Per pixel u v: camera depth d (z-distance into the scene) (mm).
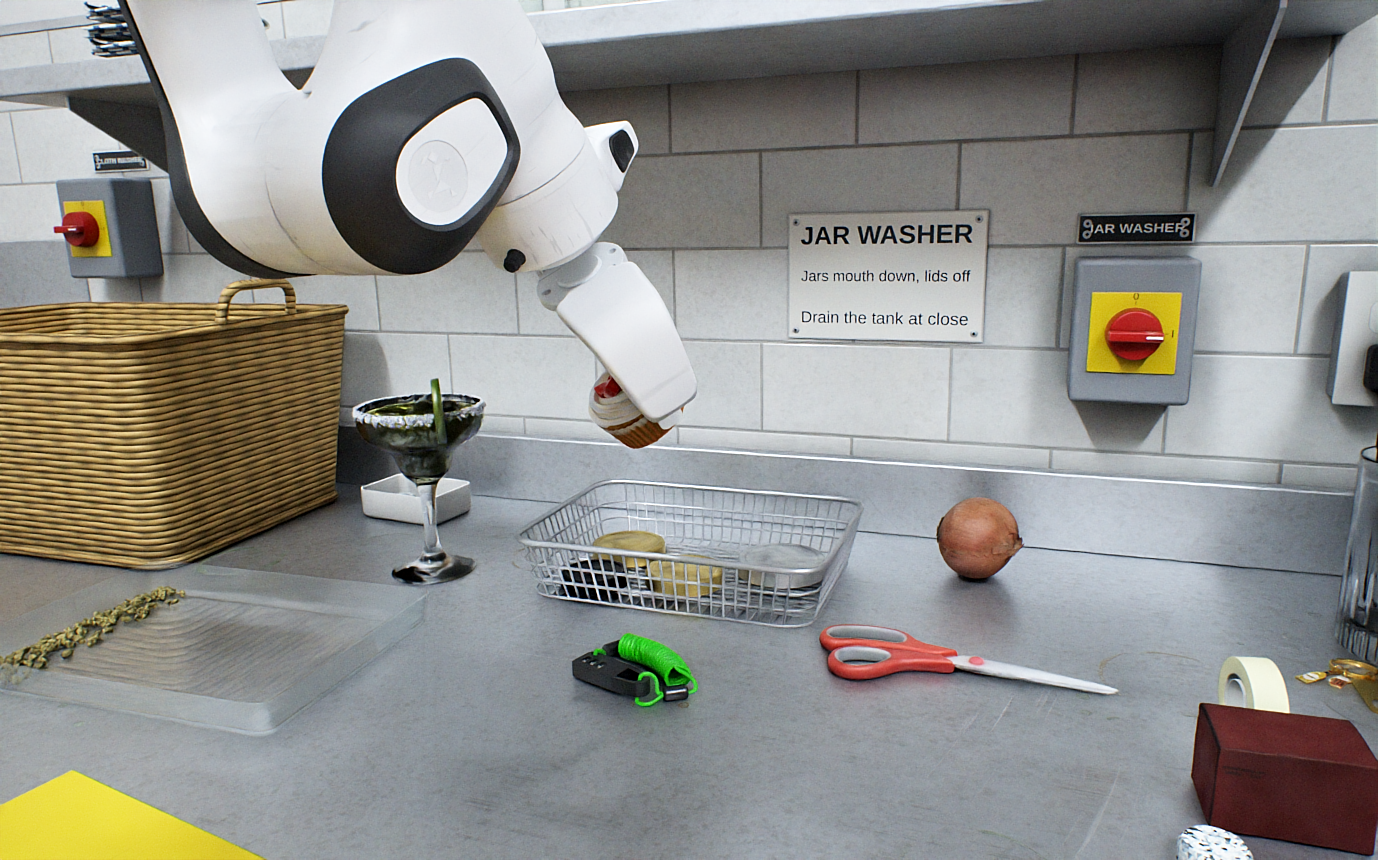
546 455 1114
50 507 942
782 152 961
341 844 512
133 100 1027
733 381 1033
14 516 964
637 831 518
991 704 644
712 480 1046
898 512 981
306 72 865
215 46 474
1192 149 836
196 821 535
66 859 465
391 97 428
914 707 642
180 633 779
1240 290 847
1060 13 675
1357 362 798
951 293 931
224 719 621
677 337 544
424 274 1140
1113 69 844
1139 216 859
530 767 581
